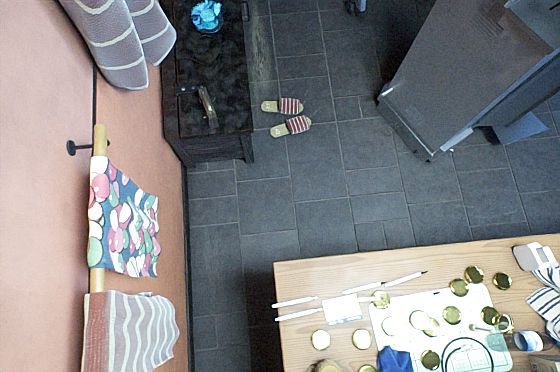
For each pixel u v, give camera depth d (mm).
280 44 2326
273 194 2067
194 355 1843
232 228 2013
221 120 1692
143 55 1055
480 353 1116
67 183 831
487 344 1123
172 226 1699
